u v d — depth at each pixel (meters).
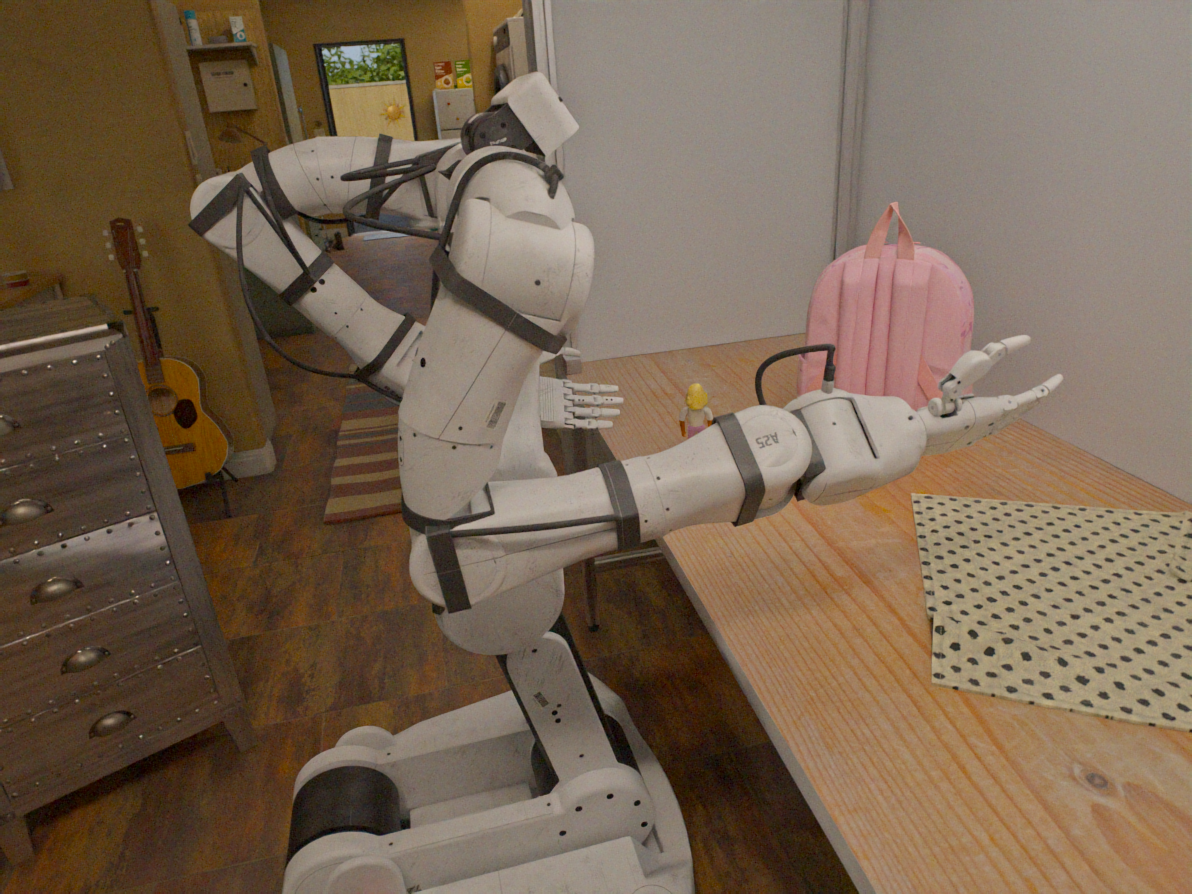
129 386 1.451
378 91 12.466
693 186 1.765
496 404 0.638
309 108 9.018
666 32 1.629
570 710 1.047
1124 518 1.059
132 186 2.762
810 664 0.844
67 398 1.394
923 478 1.215
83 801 1.709
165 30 2.860
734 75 1.690
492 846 1.061
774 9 1.654
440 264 0.624
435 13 8.934
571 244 0.608
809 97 1.741
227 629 2.266
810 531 1.095
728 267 1.857
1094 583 0.931
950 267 1.211
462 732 1.216
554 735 1.057
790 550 1.054
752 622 0.917
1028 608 0.897
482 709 1.354
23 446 1.372
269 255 0.985
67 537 1.457
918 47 1.517
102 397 1.428
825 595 0.955
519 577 0.709
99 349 1.404
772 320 1.934
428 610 2.285
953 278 1.197
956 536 1.048
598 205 1.738
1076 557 0.983
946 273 1.195
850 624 0.901
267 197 0.911
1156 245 1.080
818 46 1.703
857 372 1.293
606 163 1.707
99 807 1.691
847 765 0.715
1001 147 1.341
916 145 1.570
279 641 2.196
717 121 1.721
